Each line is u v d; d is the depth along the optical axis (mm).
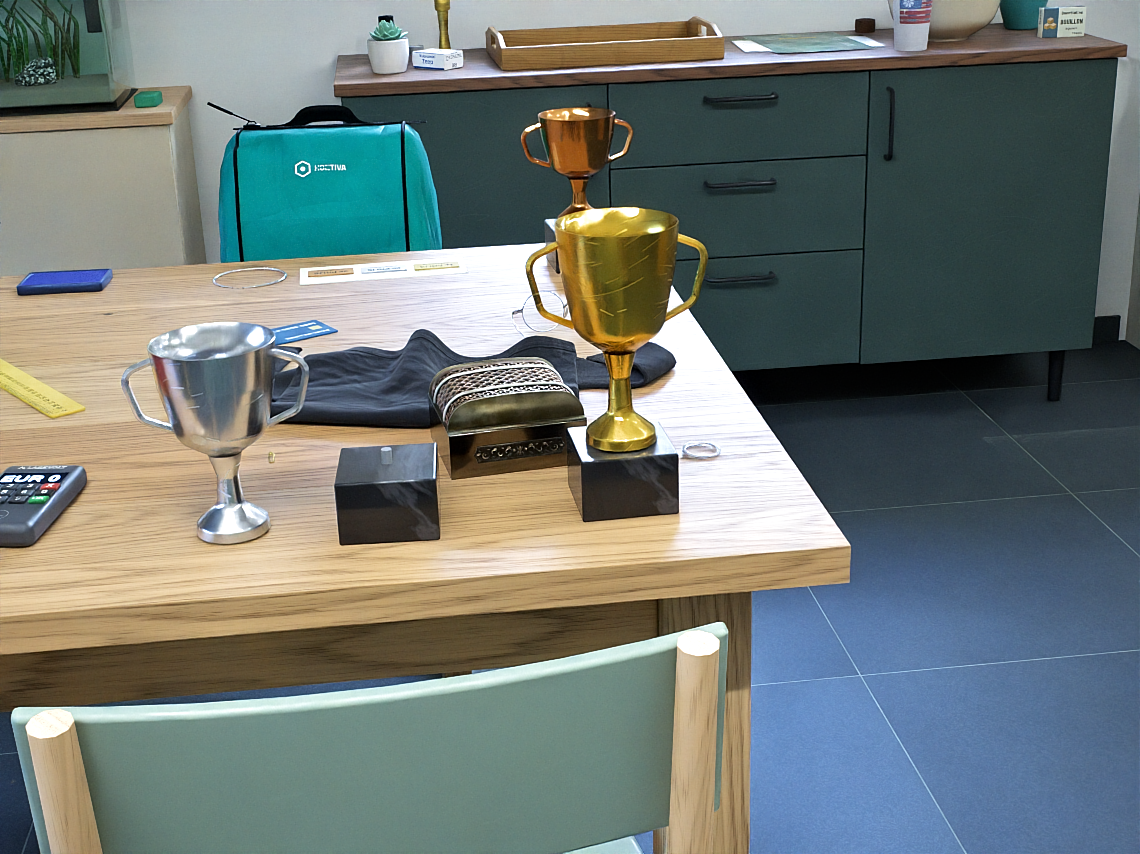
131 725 812
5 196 3131
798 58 3163
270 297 1797
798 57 3177
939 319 3371
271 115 3488
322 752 832
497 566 1113
